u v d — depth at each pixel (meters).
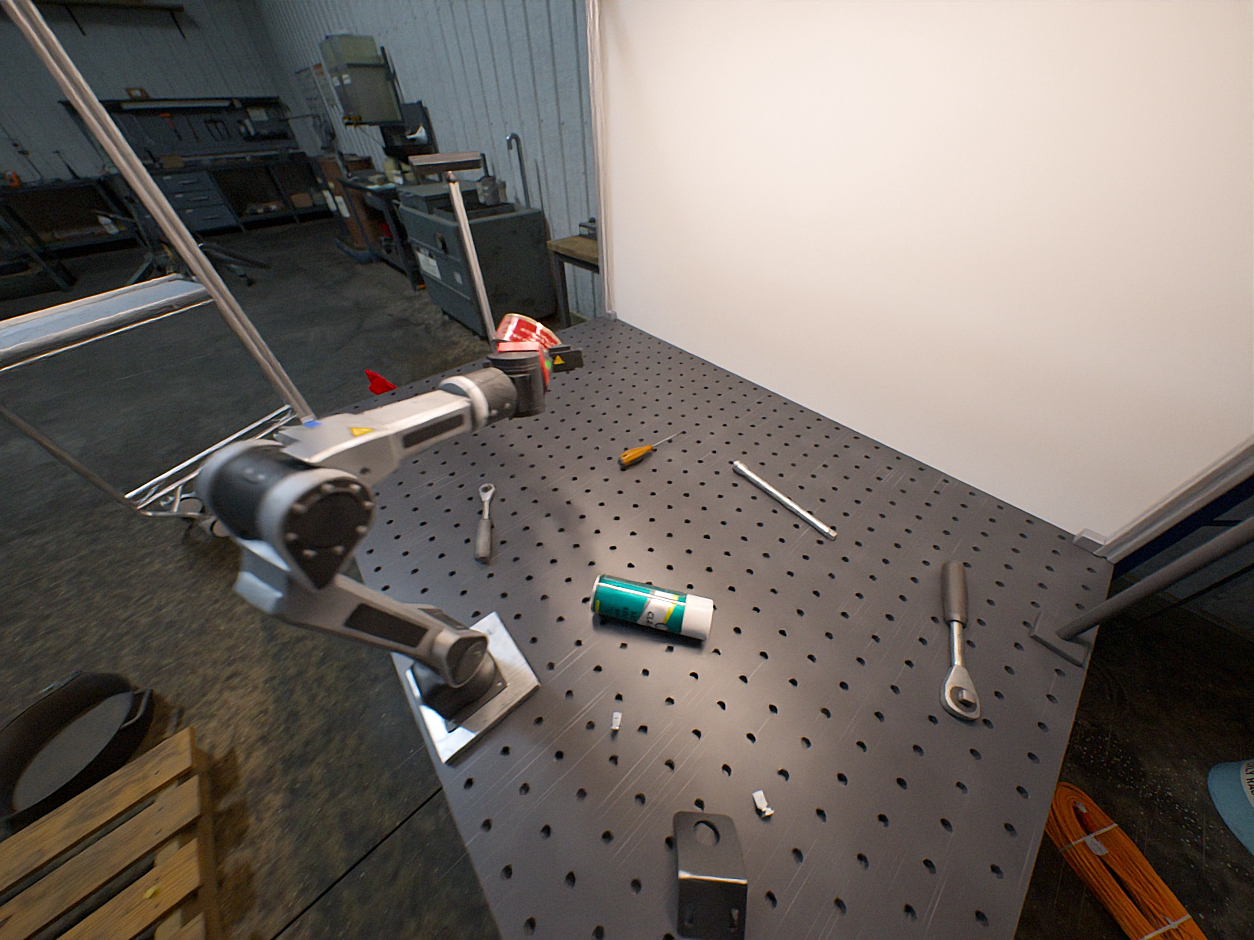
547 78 2.238
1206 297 0.508
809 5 0.677
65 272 4.527
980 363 0.725
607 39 1.005
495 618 0.616
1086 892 0.899
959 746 0.495
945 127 0.621
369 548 0.739
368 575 0.696
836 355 0.927
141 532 1.749
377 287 4.161
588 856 0.428
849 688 0.548
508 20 2.253
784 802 0.459
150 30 5.238
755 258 0.971
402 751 1.132
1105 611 0.523
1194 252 0.499
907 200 0.698
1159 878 0.861
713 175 0.956
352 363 2.902
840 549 0.719
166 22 5.289
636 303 1.391
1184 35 0.439
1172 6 0.437
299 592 0.264
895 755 0.490
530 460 0.916
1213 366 0.528
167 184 5.541
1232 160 0.452
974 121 0.594
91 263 5.179
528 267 2.939
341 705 1.223
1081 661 0.555
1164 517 0.614
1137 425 0.607
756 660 0.578
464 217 1.007
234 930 0.880
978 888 0.404
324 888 0.930
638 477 0.868
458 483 0.864
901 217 0.716
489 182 2.571
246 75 5.973
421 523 0.785
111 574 1.588
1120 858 0.905
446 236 2.595
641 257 1.270
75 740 1.155
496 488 0.851
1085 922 0.865
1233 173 0.455
